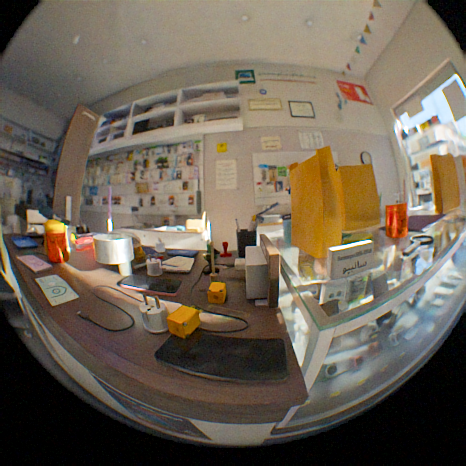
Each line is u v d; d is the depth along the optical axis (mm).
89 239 470
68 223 490
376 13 749
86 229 676
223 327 172
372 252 188
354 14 1007
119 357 70
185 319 146
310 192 368
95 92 2530
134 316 164
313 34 1728
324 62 2347
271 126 2327
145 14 1214
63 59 1175
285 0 1171
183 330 134
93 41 1251
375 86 2131
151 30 1561
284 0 1174
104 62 1817
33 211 681
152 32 1608
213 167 2291
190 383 63
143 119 2340
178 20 1505
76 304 127
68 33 759
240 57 2480
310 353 99
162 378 62
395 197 1940
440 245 295
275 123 2331
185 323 139
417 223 283
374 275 360
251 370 81
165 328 149
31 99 1362
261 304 229
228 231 2134
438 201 272
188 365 85
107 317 136
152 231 1762
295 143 2252
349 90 2344
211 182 2259
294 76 2461
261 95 2433
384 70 1674
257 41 2075
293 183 486
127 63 2107
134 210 2219
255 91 2455
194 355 103
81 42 1115
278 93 2419
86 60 1556
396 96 1630
